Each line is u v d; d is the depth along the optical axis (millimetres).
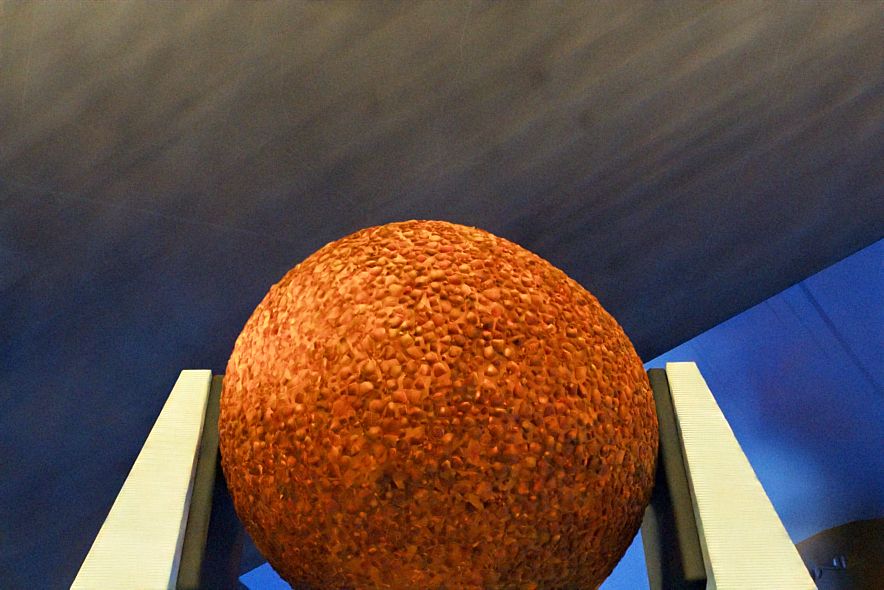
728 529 135
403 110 259
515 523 130
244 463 136
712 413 149
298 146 263
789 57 254
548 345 130
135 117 260
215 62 254
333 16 250
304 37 252
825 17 250
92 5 248
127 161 265
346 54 253
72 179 267
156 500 139
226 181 267
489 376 128
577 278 279
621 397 135
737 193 269
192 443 145
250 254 276
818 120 261
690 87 257
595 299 142
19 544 316
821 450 476
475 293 130
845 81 257
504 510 129
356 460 128
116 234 273
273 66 255
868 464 479
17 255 276
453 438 127
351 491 129
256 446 134
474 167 266
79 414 296
